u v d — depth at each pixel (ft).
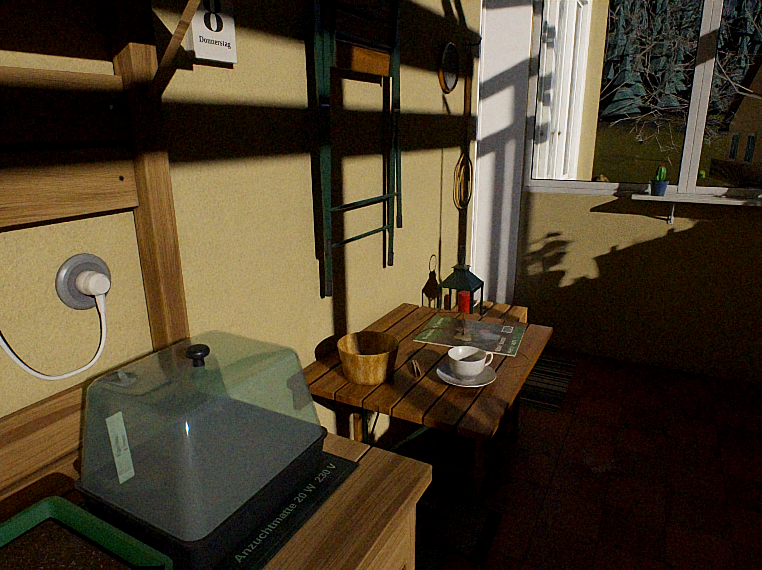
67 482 2.249
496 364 4.263
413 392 3.821
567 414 8.036
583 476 6.594
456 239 7.068
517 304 10.613
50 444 2.355
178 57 2.784
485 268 10.642
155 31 2.640
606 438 7.398
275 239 3.704
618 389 8.784
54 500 1.859
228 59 3.016
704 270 8.835
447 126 6.267
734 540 5.510
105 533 1.726
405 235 5.615
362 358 3.824
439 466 6.476
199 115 2.962
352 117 4.385
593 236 9.567
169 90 2.763
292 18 3.552
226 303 3.353
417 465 2.357
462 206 6.975
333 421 4.765
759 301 8.557
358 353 4.261
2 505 2.106
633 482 6.464
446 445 6.743
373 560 1.908
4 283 2.167
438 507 6.030
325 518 2.037
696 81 8.258
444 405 3.638
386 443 5.887
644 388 8.805
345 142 4.340
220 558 1.793
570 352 10.258
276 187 3.640
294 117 3.713
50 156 2.195
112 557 1.669
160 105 2.543
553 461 6.903
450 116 6.311
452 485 6.461
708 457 6.928
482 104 9.823
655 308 9.368
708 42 8.050
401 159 5.296
